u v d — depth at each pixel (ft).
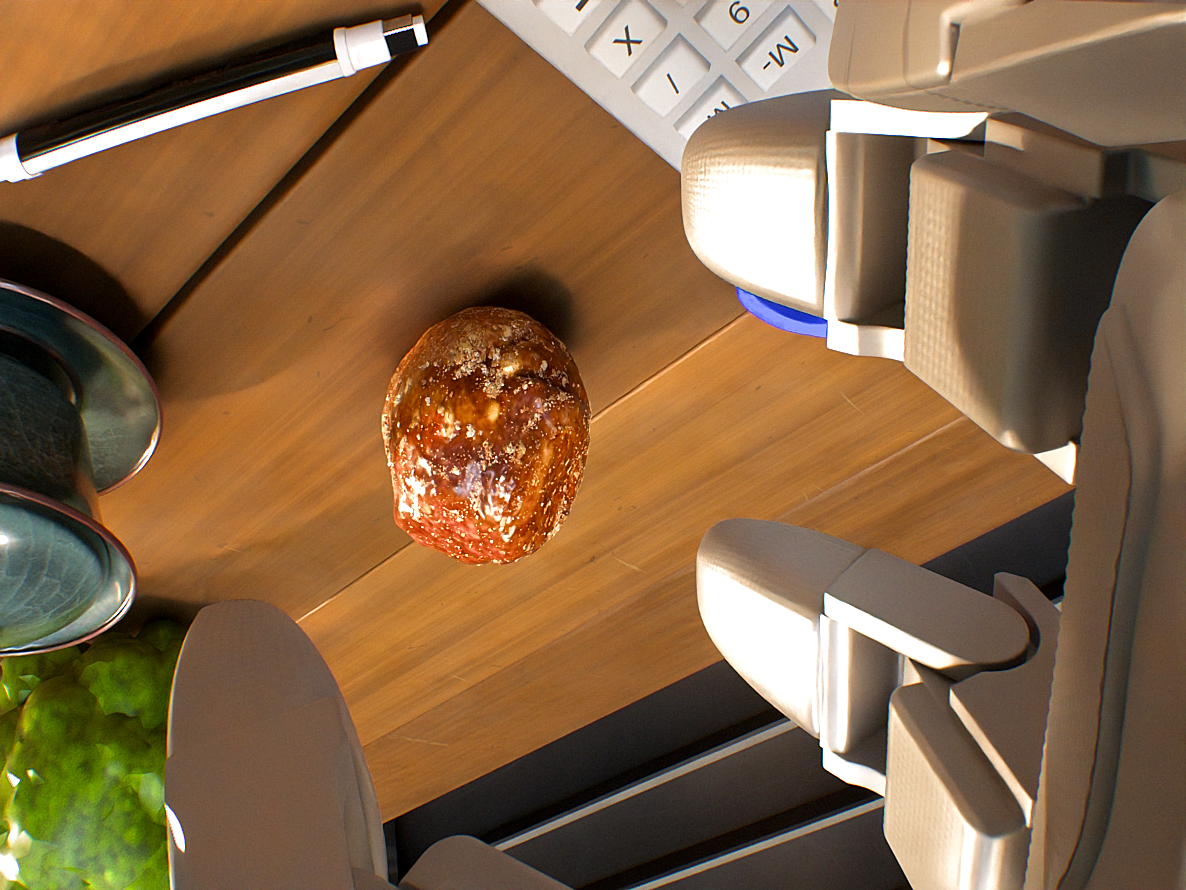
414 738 2.165
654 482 1.410
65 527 0.789
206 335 0.961
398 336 1.022
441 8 0.749
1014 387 0.273
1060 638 0.216
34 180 0.764
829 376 1.269
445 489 0.896
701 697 2.622
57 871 1.164
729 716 2.556
